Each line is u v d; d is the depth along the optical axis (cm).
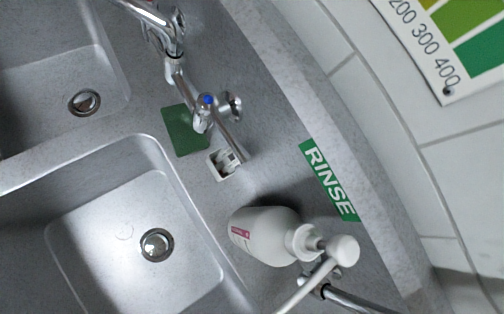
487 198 11.3
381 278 20.4
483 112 9.9
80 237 47.9
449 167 12.9
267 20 17.8
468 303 15.2
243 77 24.9
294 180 26.5
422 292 15.8
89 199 50.5
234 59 24.6
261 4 18.3
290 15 18.3
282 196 31.5
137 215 55.7
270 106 23.3
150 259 53.3
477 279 13.8
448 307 16.5
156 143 37.3
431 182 14.5
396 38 12.3
